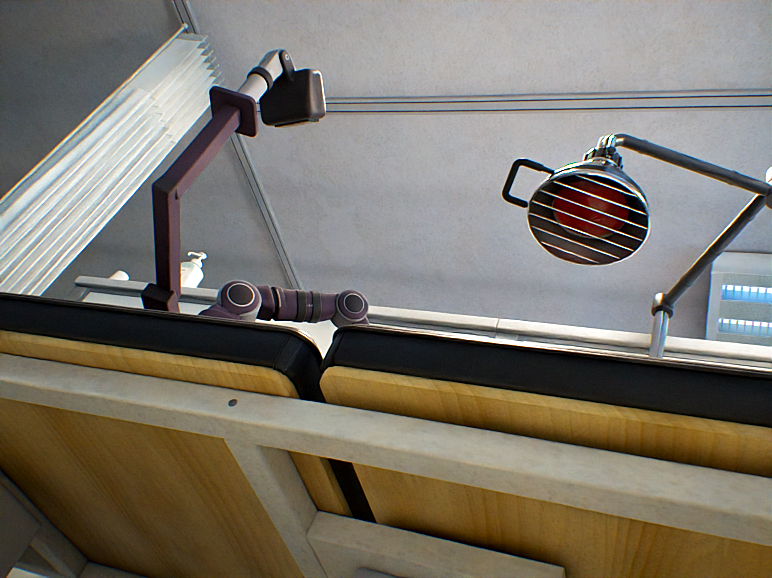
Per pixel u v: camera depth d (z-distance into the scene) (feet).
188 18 9.006
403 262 10.749
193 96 8.823
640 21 7.303
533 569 2.524
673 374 1.994
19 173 12.374
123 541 3.946
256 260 11.871
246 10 8.720
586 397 2.013
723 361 5.110
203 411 2.399
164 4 9.057
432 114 8.755
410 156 9.365
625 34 7.436
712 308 9.137
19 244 6.789
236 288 3.932
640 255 9.244
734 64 7.289
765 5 6.835
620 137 4.398
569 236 4.219
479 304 10.825
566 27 7.583
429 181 9.540
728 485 1.852
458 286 10.710
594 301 10.029
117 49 9.802
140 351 2.546
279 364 2.353
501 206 9.429
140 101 7.977
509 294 10.474
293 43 8.808
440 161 9.261
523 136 8.617
